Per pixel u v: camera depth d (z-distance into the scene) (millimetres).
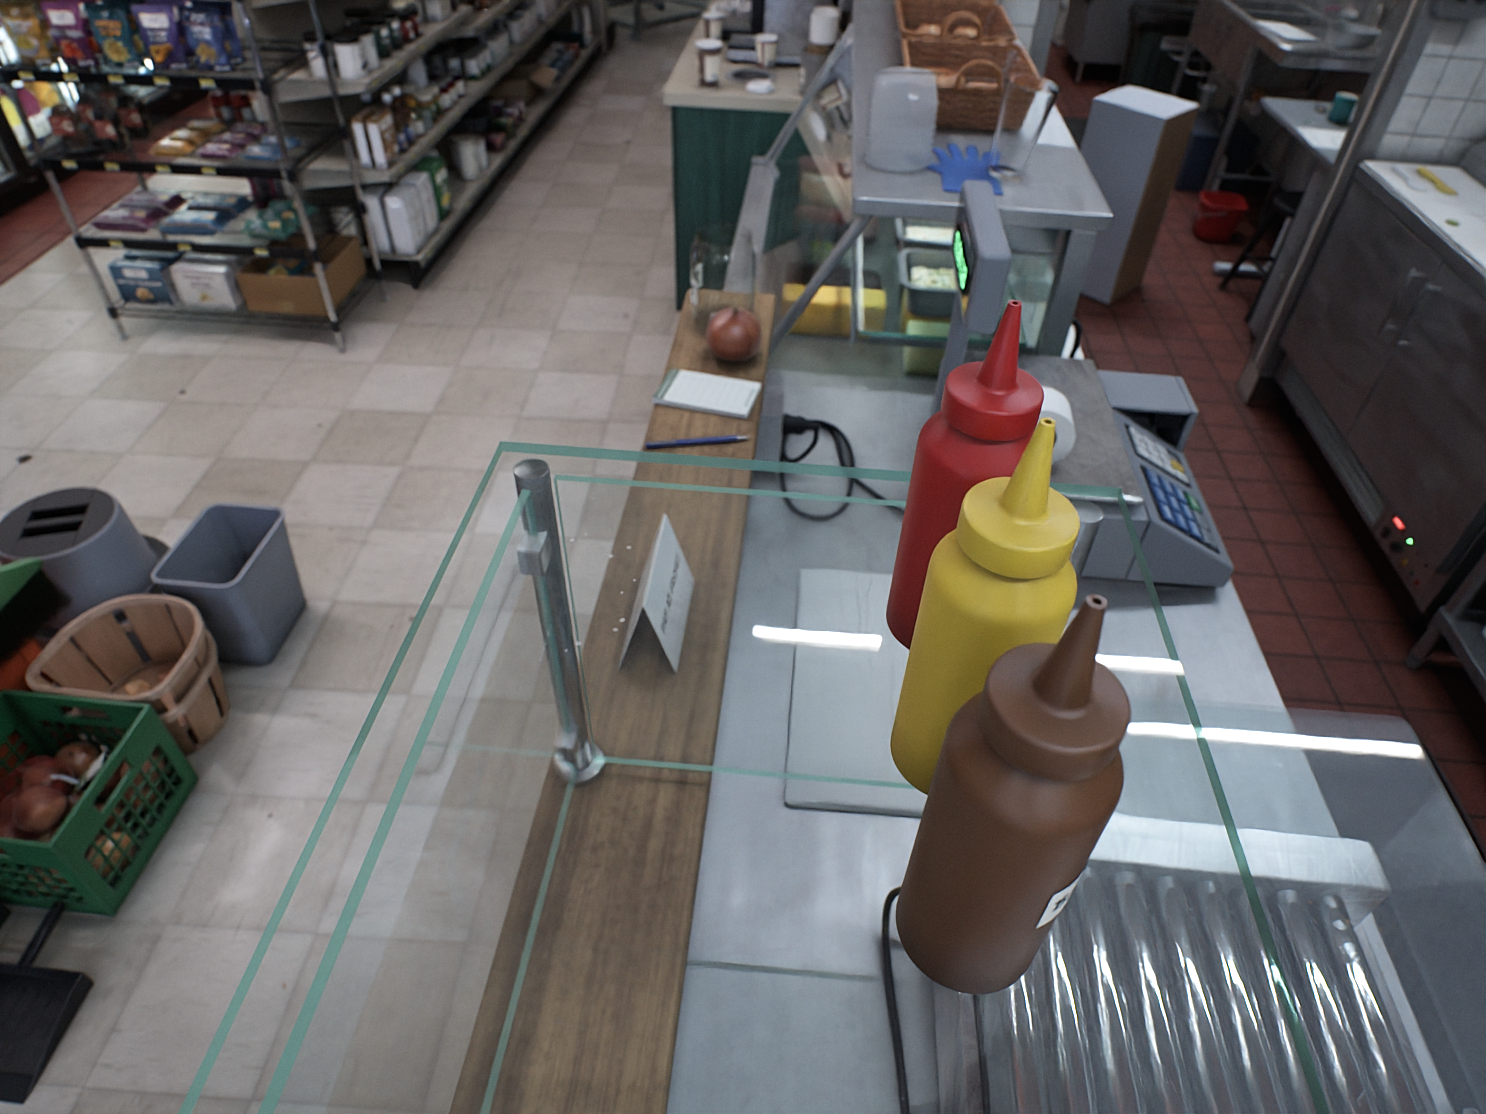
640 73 6223
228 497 2805
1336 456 2874
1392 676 2420
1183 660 1200
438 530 2725
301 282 3296
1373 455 2605
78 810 1700
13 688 1949
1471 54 2565
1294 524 2878
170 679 1924
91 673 2086
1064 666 272
